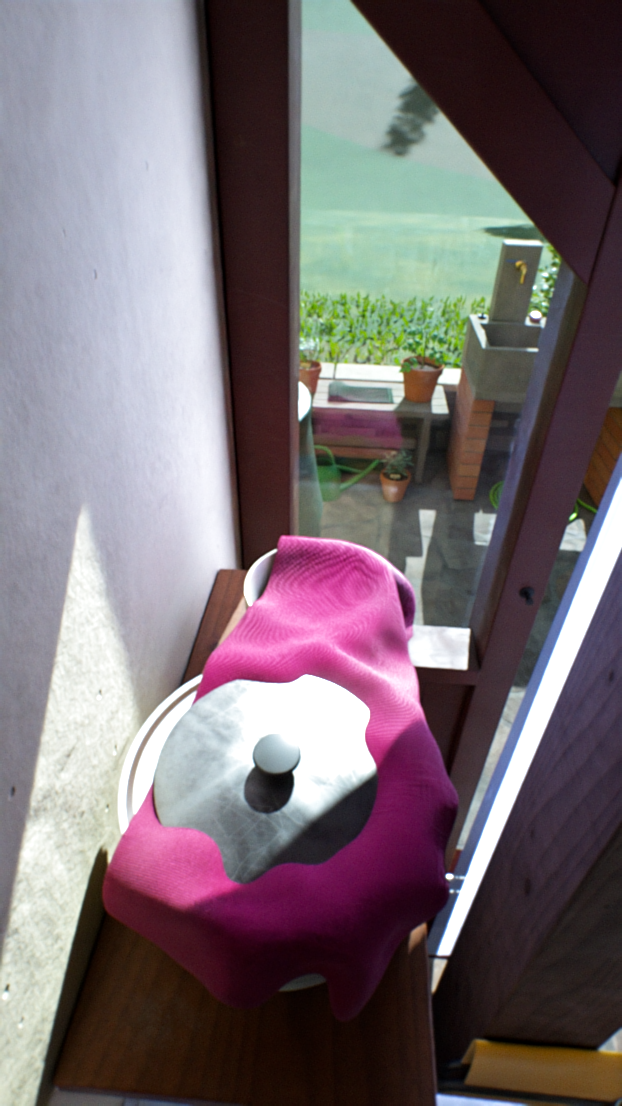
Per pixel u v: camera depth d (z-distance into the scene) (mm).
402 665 594
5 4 272
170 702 509
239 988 358
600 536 727
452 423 3531
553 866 701
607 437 3216
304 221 11117
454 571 2838
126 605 474
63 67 325
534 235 10377
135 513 481
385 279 7287
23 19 286
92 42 357
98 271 384
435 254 8544
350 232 10047
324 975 393
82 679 400
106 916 467
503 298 3048
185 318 581
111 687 453
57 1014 398
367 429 3717
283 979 367
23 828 335
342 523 3133
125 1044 405
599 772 598
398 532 3077
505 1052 924
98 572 415
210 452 722
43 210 314
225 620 728
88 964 445
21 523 311
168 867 395
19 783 328
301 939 364
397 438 3472
